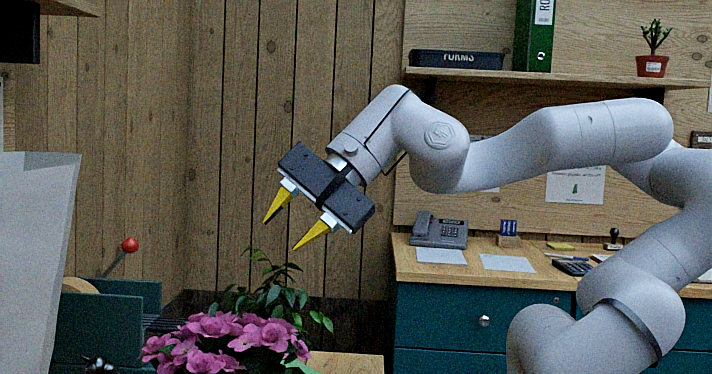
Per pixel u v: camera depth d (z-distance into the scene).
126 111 1.814
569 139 0.795
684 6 2.287
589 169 2.348
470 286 1.831
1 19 1.038
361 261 2.456
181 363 0.580
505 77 2.030
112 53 1.692
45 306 0.696
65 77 1.444
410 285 1.837
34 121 1.320
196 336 0.645
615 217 2.364
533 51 2.046
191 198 2.439
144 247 2.012
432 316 1.843
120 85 1.757
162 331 1.055
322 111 2.390
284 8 2.361
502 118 2.346
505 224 2.246
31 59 1.042
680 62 2.305
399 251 2.078
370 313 2.451
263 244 2.444
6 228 0.631
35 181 0.647
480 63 2.060
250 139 2.410
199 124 2.412
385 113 0.824
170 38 2.157
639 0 2.291
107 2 1.645
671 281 0.806
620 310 0.731
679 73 2.309
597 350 0.736
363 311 2.452
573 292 1.852
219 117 2.407
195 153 2.423
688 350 1.834
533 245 2.287
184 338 0.652
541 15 2.034
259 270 2.454
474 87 2.340
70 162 0.810
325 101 2.386
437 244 2.158
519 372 0.853
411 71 2.039
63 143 1.451
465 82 2.339
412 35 2.331
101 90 1.636
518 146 0.860
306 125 2.397
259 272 2.455
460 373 1.855
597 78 2.019
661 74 2.141
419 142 0.796
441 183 0.848
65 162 0.816
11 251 0.640
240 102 2.399
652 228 0.844
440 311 1.841
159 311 1.127
